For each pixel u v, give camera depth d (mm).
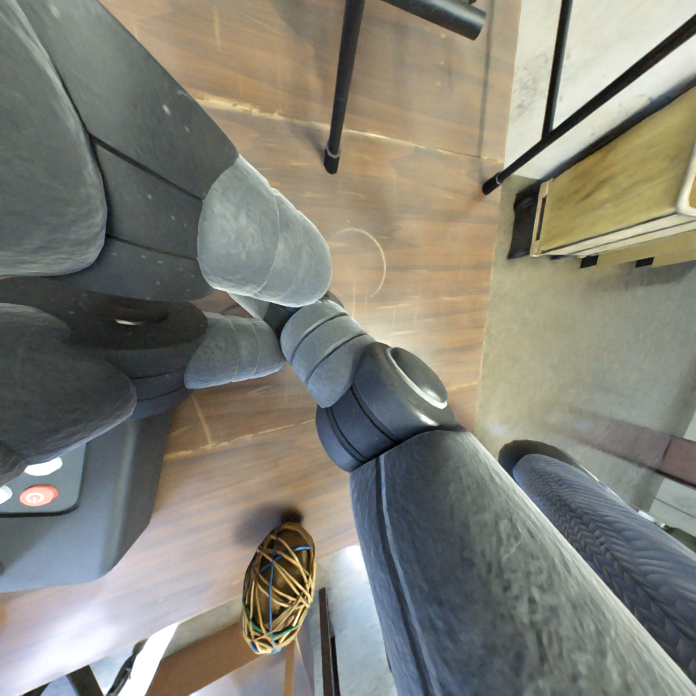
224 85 95
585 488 178
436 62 121
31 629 125
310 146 111
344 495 182
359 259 135
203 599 160
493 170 151
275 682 1123
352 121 115
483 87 134
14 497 83
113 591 136
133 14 81
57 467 85
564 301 1415
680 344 2291
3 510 83
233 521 152
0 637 120
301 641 1174
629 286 1643
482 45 127
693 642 77
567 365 1629
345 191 122
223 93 95
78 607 131
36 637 127
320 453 163
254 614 112
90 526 94
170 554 142
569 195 844
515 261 1175
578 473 213
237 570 164
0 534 84
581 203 810
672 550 112
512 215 1088
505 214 1071
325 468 168
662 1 422
